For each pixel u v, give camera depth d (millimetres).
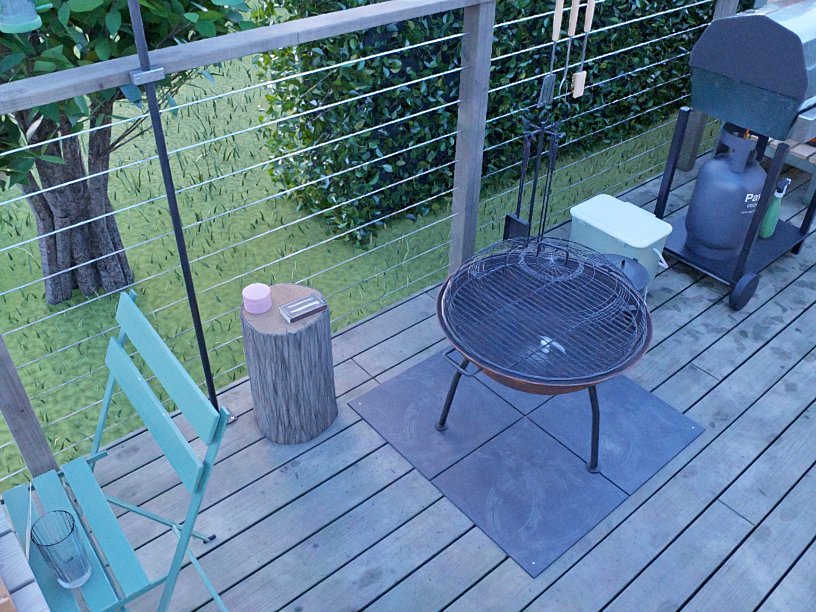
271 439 2134
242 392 2303
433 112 3128
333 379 2142
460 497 1979
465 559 1831
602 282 2137
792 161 3348
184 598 1729
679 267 2917
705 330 2592
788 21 2202
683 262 2947
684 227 2968
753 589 1766
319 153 3012
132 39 2101
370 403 2265
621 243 2554
